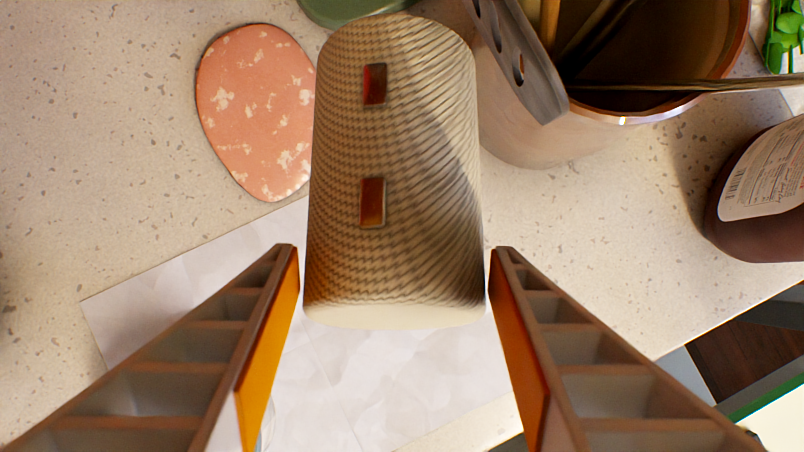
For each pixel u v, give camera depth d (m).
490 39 0.182
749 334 1.299
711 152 0.438
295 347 0.415
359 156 0.122
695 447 0.074
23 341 0.410
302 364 0.415
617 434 0.073
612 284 0.428
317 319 0.131
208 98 0.417
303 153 0.418
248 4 0.433
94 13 0.429
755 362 1.294
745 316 0.811
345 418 0.413
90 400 0.076
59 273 0.414
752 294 0.432
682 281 0.430
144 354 0.085
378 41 0.131
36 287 0.413
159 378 0.082
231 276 0.417
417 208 0.118
